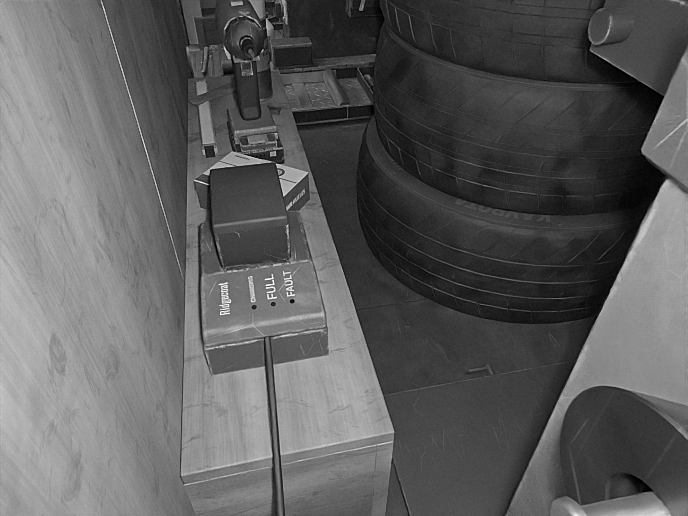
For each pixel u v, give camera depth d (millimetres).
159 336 472
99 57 408
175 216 672
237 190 586
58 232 269
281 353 555
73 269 282
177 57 1007
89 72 373
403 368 933
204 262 592
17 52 254
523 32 686
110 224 366
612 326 242
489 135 791
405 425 818
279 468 459
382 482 573
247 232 552
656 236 208
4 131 227
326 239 734
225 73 2301
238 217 547
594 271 896
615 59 426
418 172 928
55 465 229
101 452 286
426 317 1025
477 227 879
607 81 714
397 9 818
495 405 845
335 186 1381
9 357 202
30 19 278
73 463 248
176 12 1137
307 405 531
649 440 177
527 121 759
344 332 604
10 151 229
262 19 988
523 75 731
